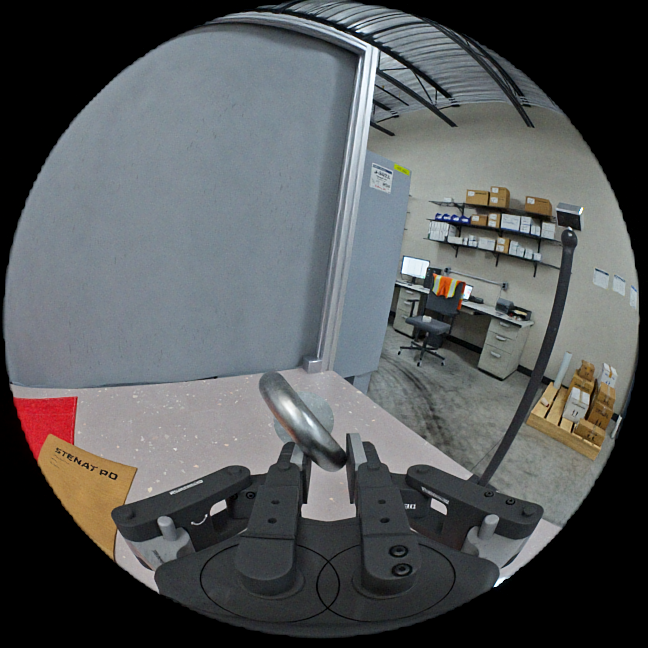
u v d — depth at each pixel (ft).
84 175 1.122
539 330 9.699
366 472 0.307
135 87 1.035
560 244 8.194
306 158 1.934
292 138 1.830
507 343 9.096
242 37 1.225
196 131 1.449
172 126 1.347
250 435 1.536
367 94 1.838
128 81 0.947
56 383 1.346
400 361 10.379
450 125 11.582
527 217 8.902
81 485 0.743
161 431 1.377
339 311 2.375
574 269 8.021
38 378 1.241
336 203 2.231
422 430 6.248
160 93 1.181
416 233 15.168
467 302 11.475
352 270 5.516
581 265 7.683
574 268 8.015
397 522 0.184
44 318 1.204
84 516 0.563
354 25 6.017
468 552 0.167
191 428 1.476
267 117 1.691
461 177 12.218
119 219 1.401
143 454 1.161
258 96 1.584
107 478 0.894
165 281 1.690
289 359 2.437
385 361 10.211
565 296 0.840
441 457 1.502
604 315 6.797
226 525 0.263
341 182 2.107
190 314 1.850
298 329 2.399
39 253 1.062
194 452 1.296
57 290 1.231
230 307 2.046
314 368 2.432
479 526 0.189
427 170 13.922
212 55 1.210
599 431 4.203
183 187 1.552
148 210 1.483
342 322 5.791
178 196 1.556
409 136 14.521
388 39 6.856
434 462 1.458
